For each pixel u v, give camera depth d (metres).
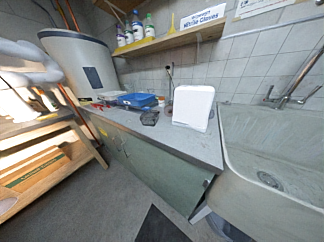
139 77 0.944
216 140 0.267
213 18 0.374
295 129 0.413
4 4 0.599
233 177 0.187
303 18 0.335
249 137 0.531
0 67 0.632
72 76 0.714
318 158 0.411
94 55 0.726
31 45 0.488
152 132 0.321
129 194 0.807
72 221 0.670
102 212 0.707
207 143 0.257
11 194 0.608
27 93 0.749
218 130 0.313
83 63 0.695
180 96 0.279
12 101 0.514
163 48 0.621
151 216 0.671
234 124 0.546
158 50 0.664
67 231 0.626
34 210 0.738
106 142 0.856
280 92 0.454
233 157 0.519
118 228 0.628
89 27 1.004
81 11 0.922
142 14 0.643
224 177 0.213
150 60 0.777
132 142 0.456
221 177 0.225
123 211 0.706
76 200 0.785
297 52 0.376
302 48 0.365
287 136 0.438
